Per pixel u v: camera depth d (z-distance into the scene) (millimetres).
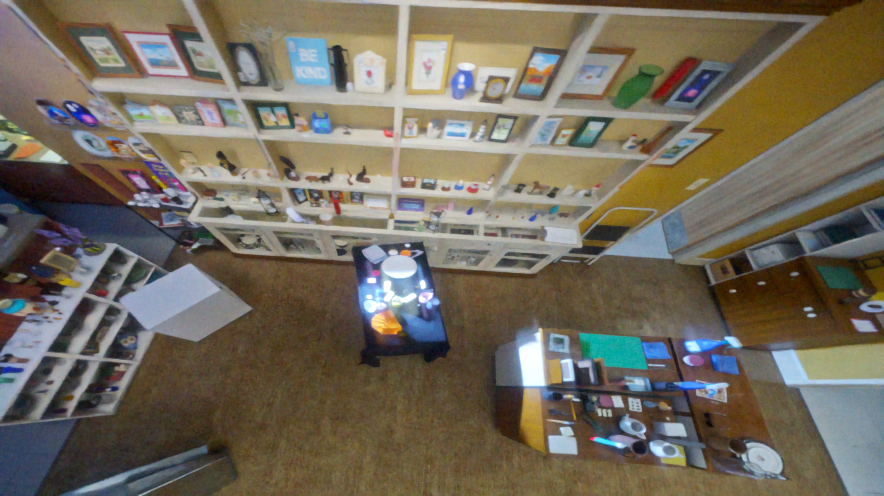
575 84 1427
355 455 2320
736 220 2578
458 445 2355
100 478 2241
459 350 2703
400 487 2227
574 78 1404
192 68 1482
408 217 2426
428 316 2064
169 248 3188
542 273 3075
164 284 2321
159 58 1471
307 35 1339
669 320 2848
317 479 2246
